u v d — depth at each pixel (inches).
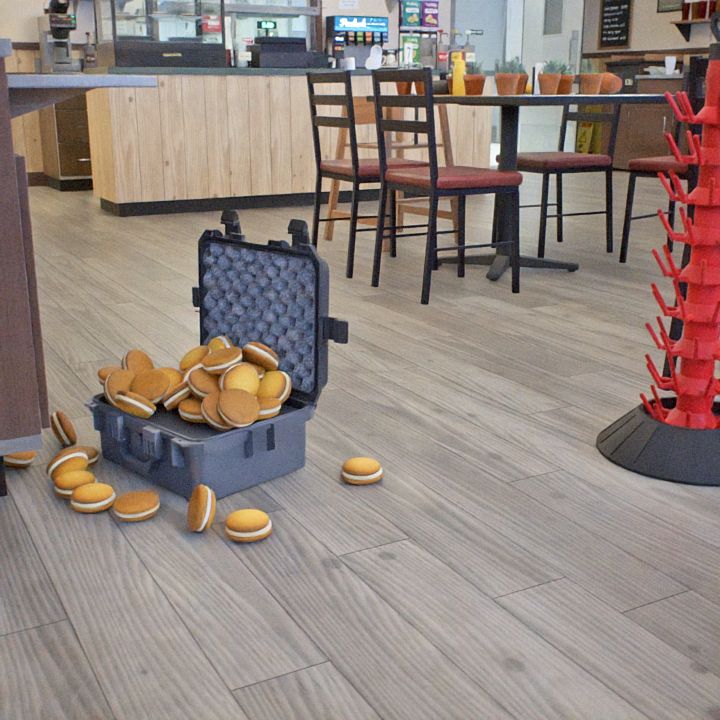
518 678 51.18
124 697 49.66
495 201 187.53
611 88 150.43
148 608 58.18
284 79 249.01
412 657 53.10
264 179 253.08
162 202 242.33
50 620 56.89
